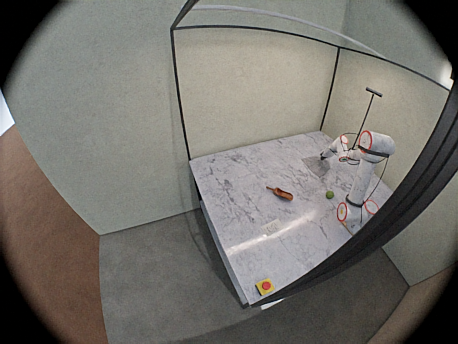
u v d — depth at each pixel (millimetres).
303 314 1077
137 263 1435
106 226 1582
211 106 1263
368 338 722
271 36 1022
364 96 1318
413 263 978
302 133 1888
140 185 1456
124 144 1150
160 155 1356
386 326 703
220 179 1272
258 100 1386
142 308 1094
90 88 778
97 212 1412
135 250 1543
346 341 777
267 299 355
